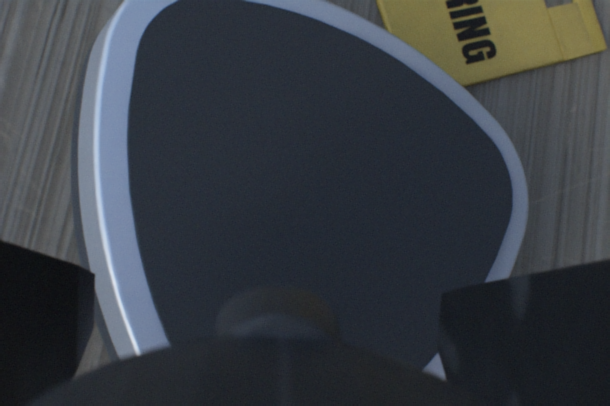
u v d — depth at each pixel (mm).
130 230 194
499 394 136
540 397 123
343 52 226
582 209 299
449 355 158
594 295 110
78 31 232
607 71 316
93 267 200
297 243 210
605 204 304
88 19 234
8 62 222
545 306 122
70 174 224
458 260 230
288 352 63
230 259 202
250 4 216
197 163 203
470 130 239
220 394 55
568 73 307
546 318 122
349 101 224
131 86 200
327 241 214
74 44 231
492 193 239
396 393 59
